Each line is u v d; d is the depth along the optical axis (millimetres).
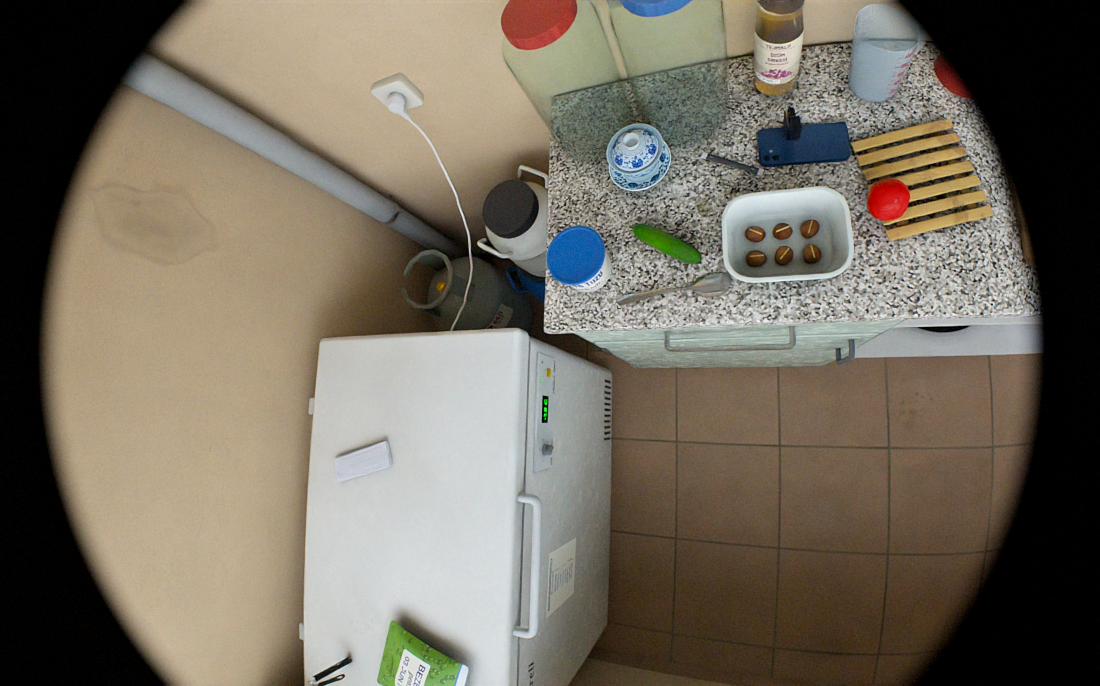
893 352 1154
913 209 601
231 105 852
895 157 629
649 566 1494
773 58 629
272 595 1015
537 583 804
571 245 743
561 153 873
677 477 1503
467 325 1468
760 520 1378
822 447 1337
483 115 985
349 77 854
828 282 651
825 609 1257
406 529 906
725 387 1482
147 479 774
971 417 1167
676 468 1509
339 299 1265
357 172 1240
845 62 675
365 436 985
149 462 781
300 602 1089
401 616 882
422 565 879
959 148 577
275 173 1063
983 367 1168
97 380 696
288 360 1103
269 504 1032
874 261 627
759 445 1414
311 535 1014
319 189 1196
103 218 698
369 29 731
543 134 1052
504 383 862
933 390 1225
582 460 1243
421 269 1620
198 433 881
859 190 647
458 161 1182
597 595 1362
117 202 722
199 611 839
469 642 814
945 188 583
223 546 912
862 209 643
